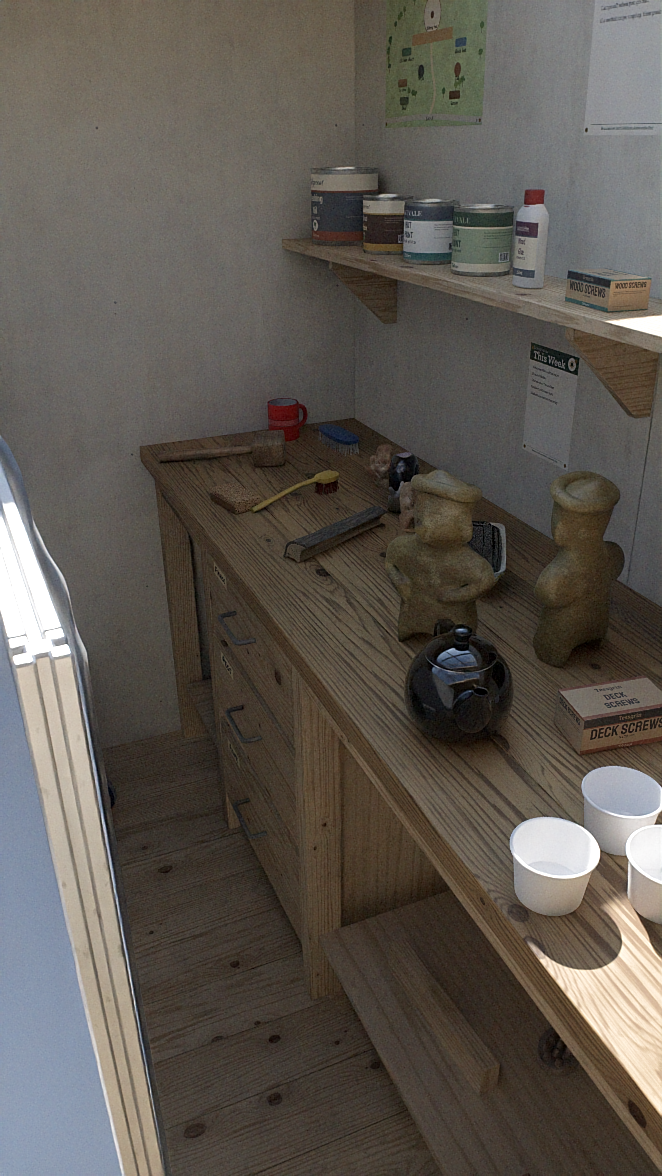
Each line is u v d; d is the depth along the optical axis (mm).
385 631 1420
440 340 1994
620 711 1120
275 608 1493
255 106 2063
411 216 1709
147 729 2662
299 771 1597
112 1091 395
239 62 2010
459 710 1077
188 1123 1609
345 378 2446
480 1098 1455
